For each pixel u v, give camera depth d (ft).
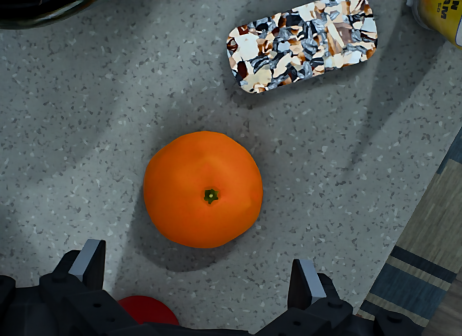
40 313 0.623
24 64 1.255
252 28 1.132
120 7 1.203
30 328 0.623
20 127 1.287
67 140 1.280
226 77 1.207
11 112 1.282
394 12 1.140
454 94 1.159
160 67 1.220
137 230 1.305
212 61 1.204
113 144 1.269
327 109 1.196
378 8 1.142
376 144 1.199
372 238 1.242
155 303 1.311
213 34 1.192
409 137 1.188
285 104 1.204
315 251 1.264
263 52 1.139
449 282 4.316
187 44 1.203
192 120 1.236
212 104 1.223
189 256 1.303
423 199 4.206
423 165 1.196
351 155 1.210
